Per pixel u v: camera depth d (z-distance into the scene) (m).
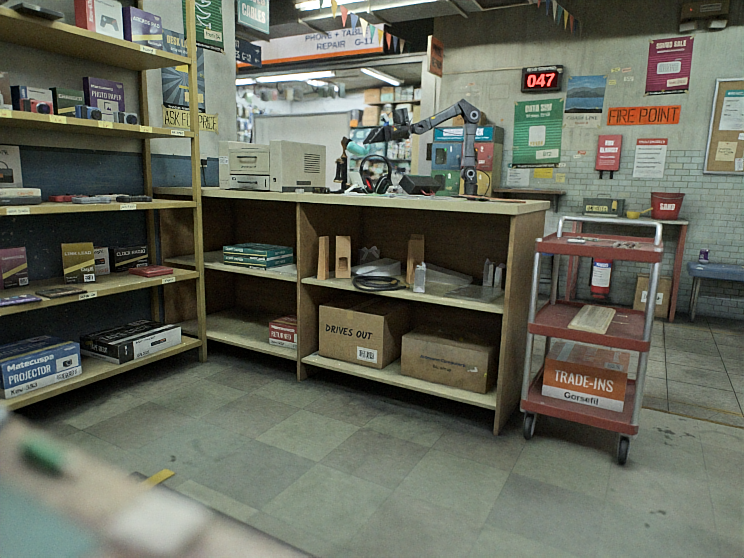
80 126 1.998
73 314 2.431
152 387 2.341
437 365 2.181
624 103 4.045
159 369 2.559
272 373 2.554
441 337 2.242
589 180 4.259
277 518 1.469
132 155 2.606
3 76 1.942
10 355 1.955
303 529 1.426
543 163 4.419
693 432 2.062
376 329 2.310
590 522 1.491
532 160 4.460
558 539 1.415
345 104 9.095
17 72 2.097
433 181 2.509
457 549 1.366
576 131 4.250
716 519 1.518
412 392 2.376
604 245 1.932
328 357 2.468
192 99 2.409
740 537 1.441
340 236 2.376
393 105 8.537
